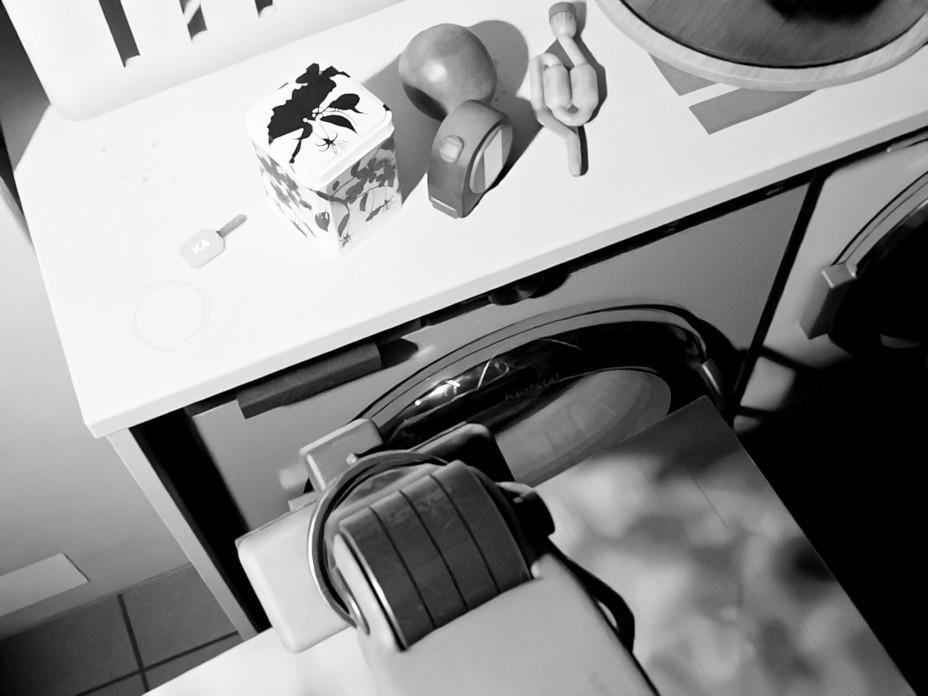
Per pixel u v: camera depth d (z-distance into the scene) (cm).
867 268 132.0
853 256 133.0
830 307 137.4
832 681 81.9
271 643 84.7
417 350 110.0
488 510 37.3
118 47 99.5
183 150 95.3
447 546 36.9
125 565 158.1
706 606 84.6
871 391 180.2
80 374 86.6
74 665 168.2
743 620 84.1
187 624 170.4
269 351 86.9
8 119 97.5
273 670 83.8
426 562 36.7
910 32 95.7
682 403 133.5
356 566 37.1
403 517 37.6
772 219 116.0
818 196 120.3
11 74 99.6
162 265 90.5
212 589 126.8
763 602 84.6
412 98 92.4
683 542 86.8
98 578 158.2
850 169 118.2
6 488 130.3
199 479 143.1
